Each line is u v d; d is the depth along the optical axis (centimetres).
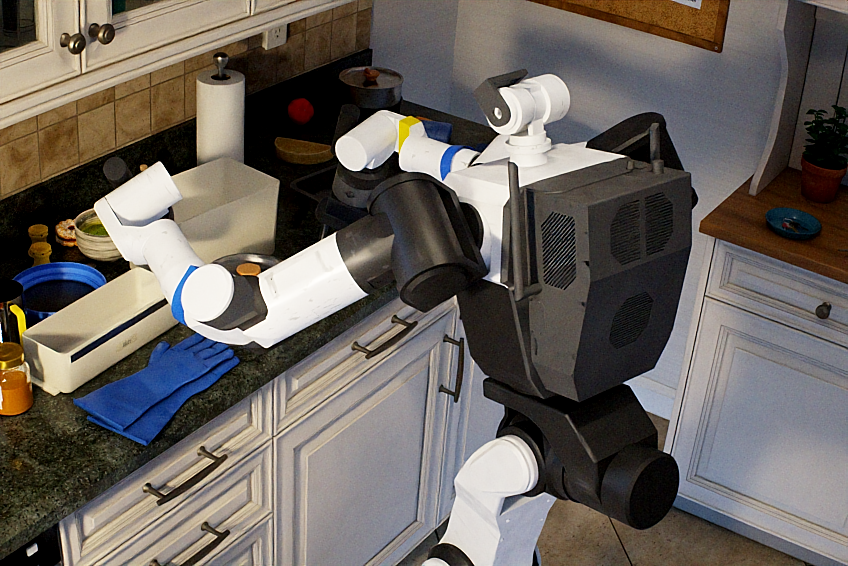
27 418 185.2
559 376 164.3
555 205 155.6
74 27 184.5
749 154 314.7
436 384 268.1
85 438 182.4
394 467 264.5
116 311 212.1
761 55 302.5
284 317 159.1
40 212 235.1
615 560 303.5
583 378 163.4
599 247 154.0
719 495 304.2
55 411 187.6
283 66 287.7
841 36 287.2
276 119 290.5
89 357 193.4
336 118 298.5
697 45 309.4
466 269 154.4
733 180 320.1
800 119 301.6
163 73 253.8
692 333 291.5
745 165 316.5
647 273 161.7
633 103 328.2
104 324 209.8
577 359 160.4
